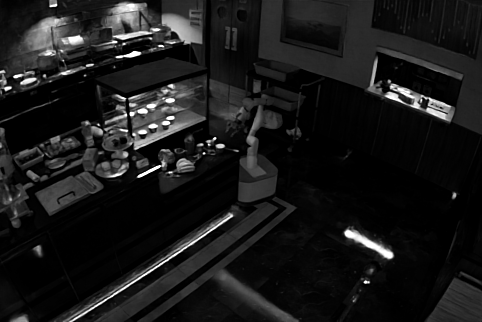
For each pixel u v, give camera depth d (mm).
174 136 2920
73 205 1911
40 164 2265
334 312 2362
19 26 3912
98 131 2604
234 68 5302
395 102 3557
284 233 3118
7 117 3653
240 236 3062
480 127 3101
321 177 3933
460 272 1682
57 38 4517
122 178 2187
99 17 4947
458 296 1653
